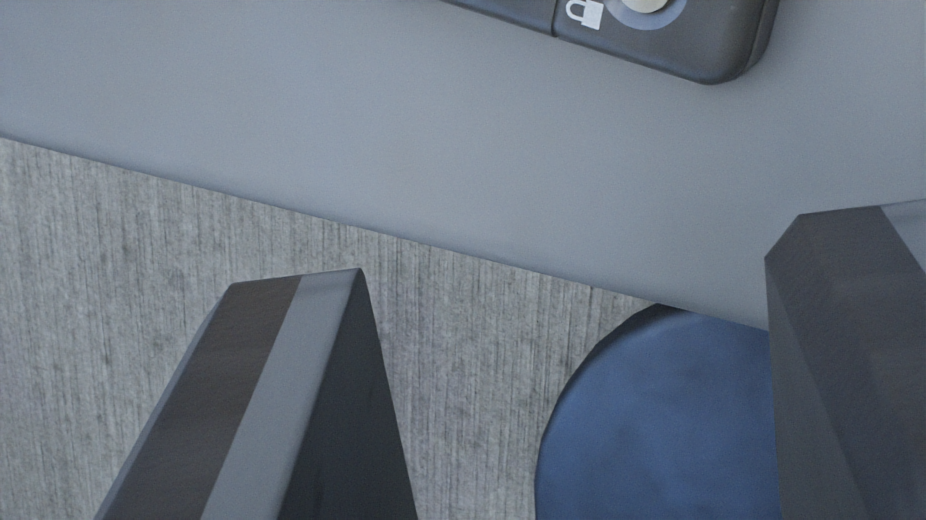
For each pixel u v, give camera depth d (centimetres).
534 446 125.7
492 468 128.9
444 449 130.8
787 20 24.3
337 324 6.7
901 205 7.1
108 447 153.8
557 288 118.1
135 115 32.3
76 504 160.3
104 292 144.8
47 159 141.4
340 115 29.6
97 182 139.2
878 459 5.1
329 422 6.2
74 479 158.8
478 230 29.1
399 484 7.9
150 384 146.7
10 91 34.0
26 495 164.2
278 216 129.7
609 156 26.9
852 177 24.8
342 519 6.2
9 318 153.6
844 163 24.8
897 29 23.5
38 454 160.2
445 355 126.6
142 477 5.6
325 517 5.9
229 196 131.7
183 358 7.0
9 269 150.5
